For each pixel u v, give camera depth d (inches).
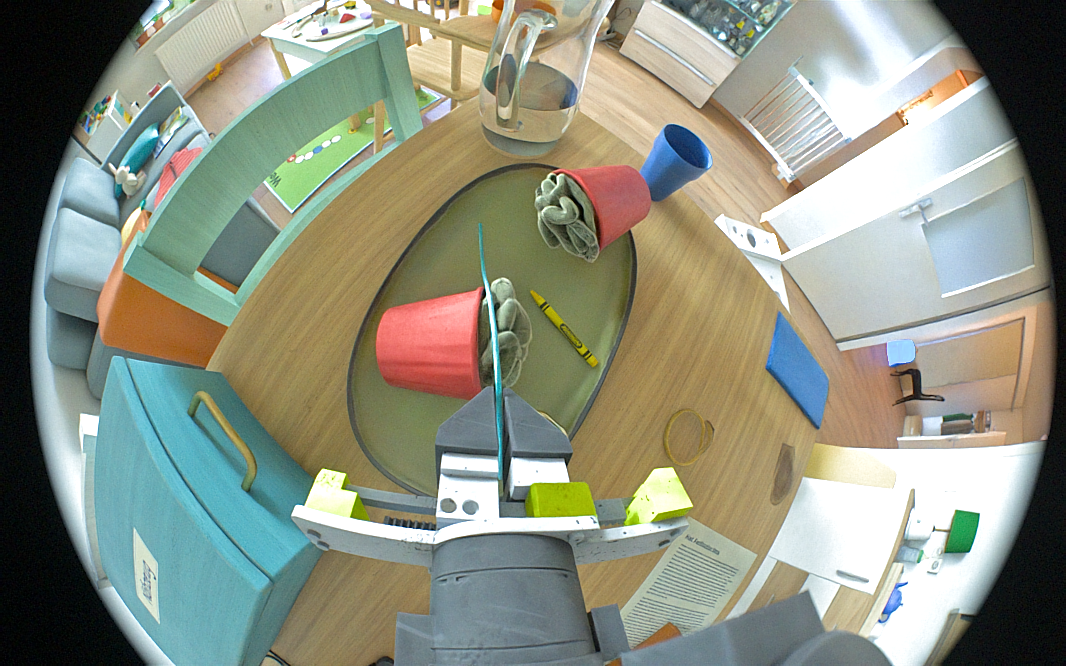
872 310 46.38
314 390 8.60
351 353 8.35
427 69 20.72
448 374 7.00
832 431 57.92
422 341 6.92
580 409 10.19
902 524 15.46
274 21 33.97
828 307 58.05
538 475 4.23
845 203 39.01
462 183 11.30
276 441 7.81
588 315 11.23
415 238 9.49
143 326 11.50
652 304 12.40
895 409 82.75
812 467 46.12
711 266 13.82
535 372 10.38
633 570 10.13
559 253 11.41
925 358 66.89
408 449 8.87
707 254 13.90
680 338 12.48
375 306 8.95
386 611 7.48
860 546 20.61
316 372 8.73
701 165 11.33
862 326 52.16
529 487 4.04
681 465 11.47
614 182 8.77
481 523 3.14
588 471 10.49
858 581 16.65
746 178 63.95
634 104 57.78
